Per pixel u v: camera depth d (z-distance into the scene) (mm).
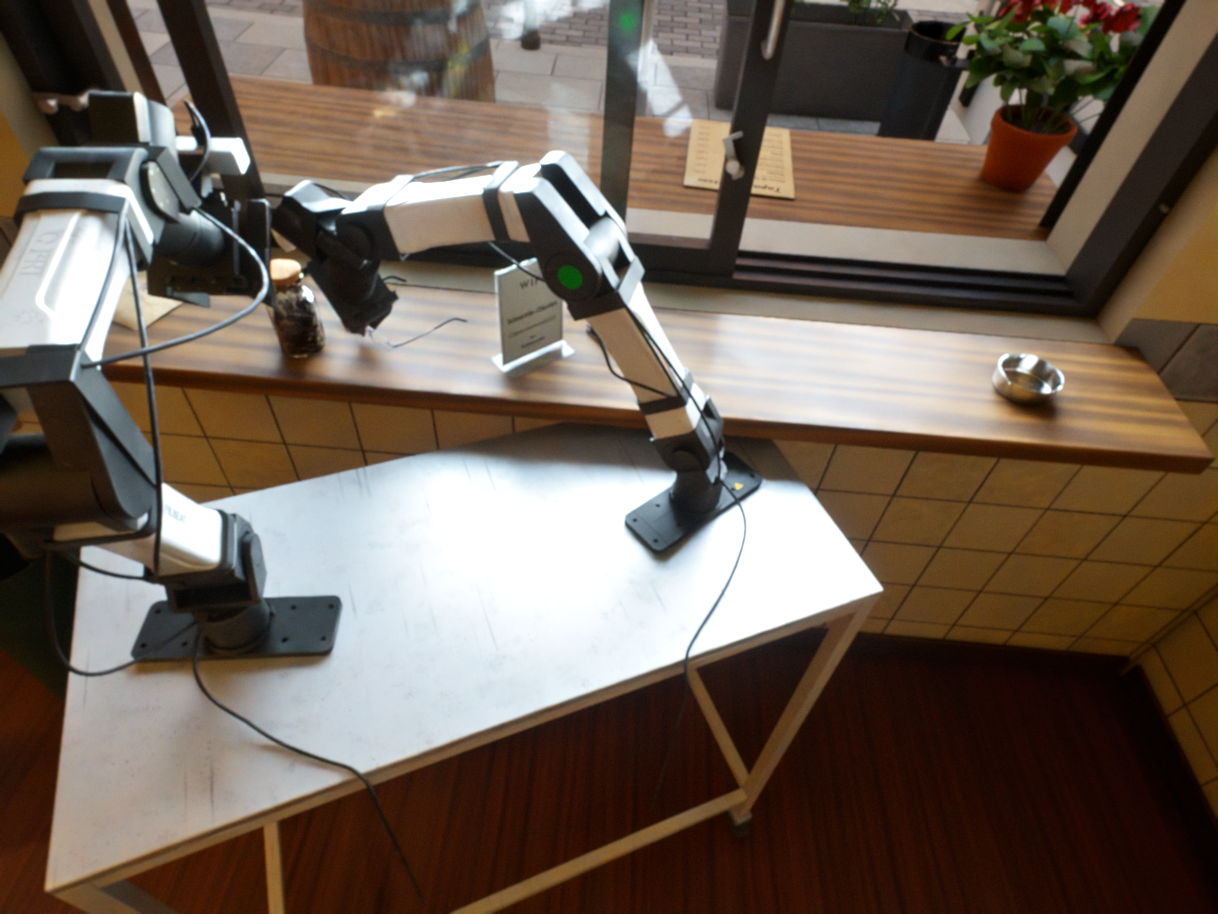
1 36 990
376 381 999
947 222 1398
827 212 1397
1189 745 1674
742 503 984
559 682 795
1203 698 1646
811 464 1403
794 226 1355
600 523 945
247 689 769
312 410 1371
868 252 1309
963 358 1119
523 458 1013
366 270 864
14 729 1635
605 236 747
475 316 1111
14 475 464
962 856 1582
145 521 540
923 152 1598
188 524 635
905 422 1013
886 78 3989
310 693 770
